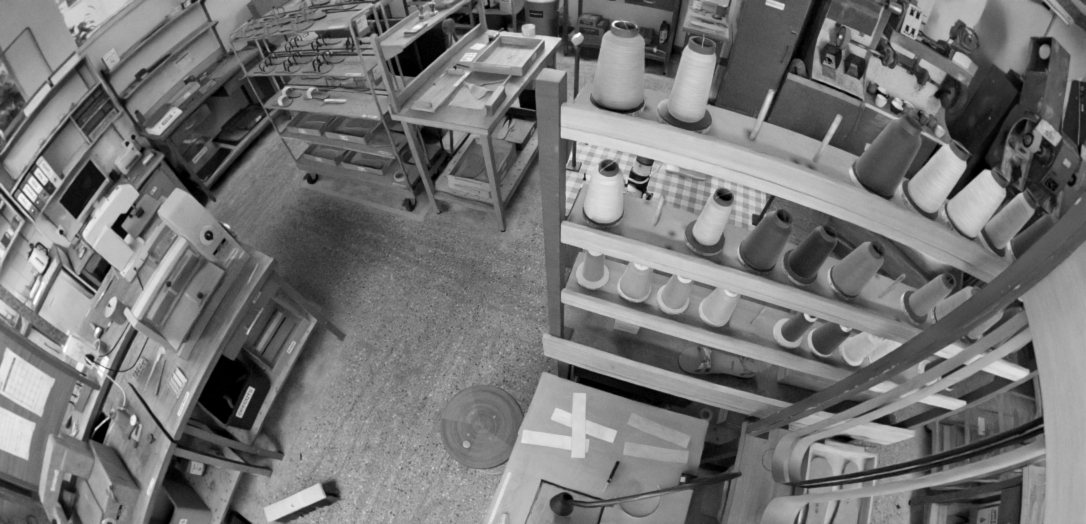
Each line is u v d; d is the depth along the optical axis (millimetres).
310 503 1405
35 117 923
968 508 1123
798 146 437
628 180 1330
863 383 519
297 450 1662
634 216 652
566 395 1149
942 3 1834
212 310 1222
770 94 378
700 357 1057
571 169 1699
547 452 1053
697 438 1064
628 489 990
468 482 1642
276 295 1915
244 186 2788
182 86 2388
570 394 1150
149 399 992
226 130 2901
